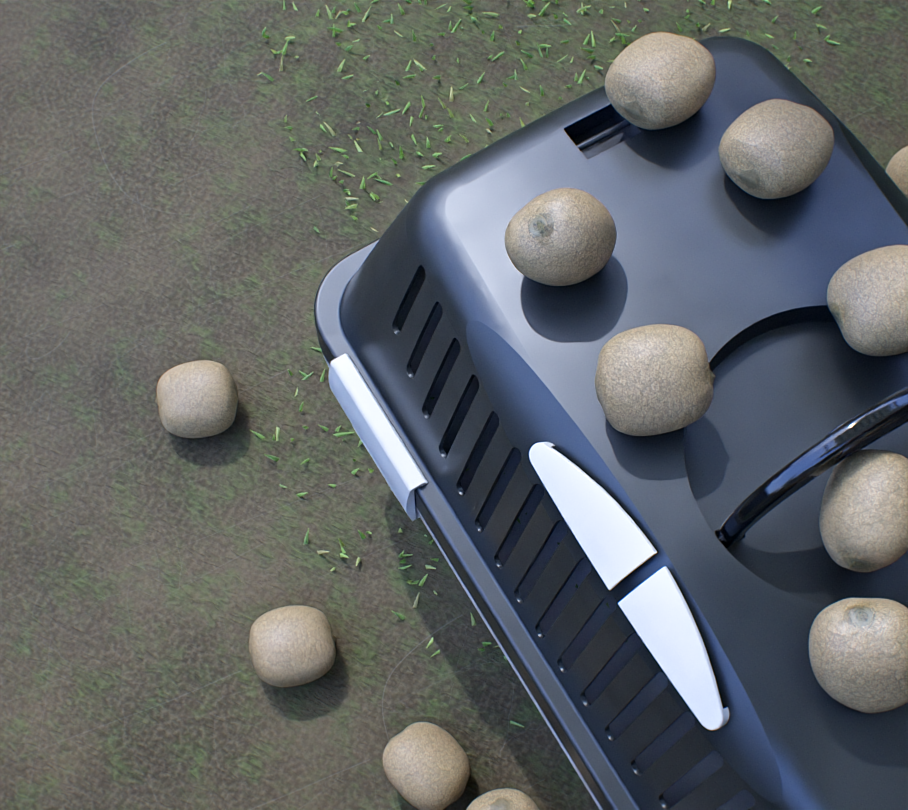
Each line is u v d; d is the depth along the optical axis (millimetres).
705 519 682
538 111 1077
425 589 947
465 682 925
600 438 686
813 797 634
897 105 1081
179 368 965
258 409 991
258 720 916
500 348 710
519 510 731
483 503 765
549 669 771
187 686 923
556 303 712
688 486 676
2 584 946
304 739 912
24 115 1073
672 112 722
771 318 708
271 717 917
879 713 642
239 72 1087
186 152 1063
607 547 675
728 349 707
